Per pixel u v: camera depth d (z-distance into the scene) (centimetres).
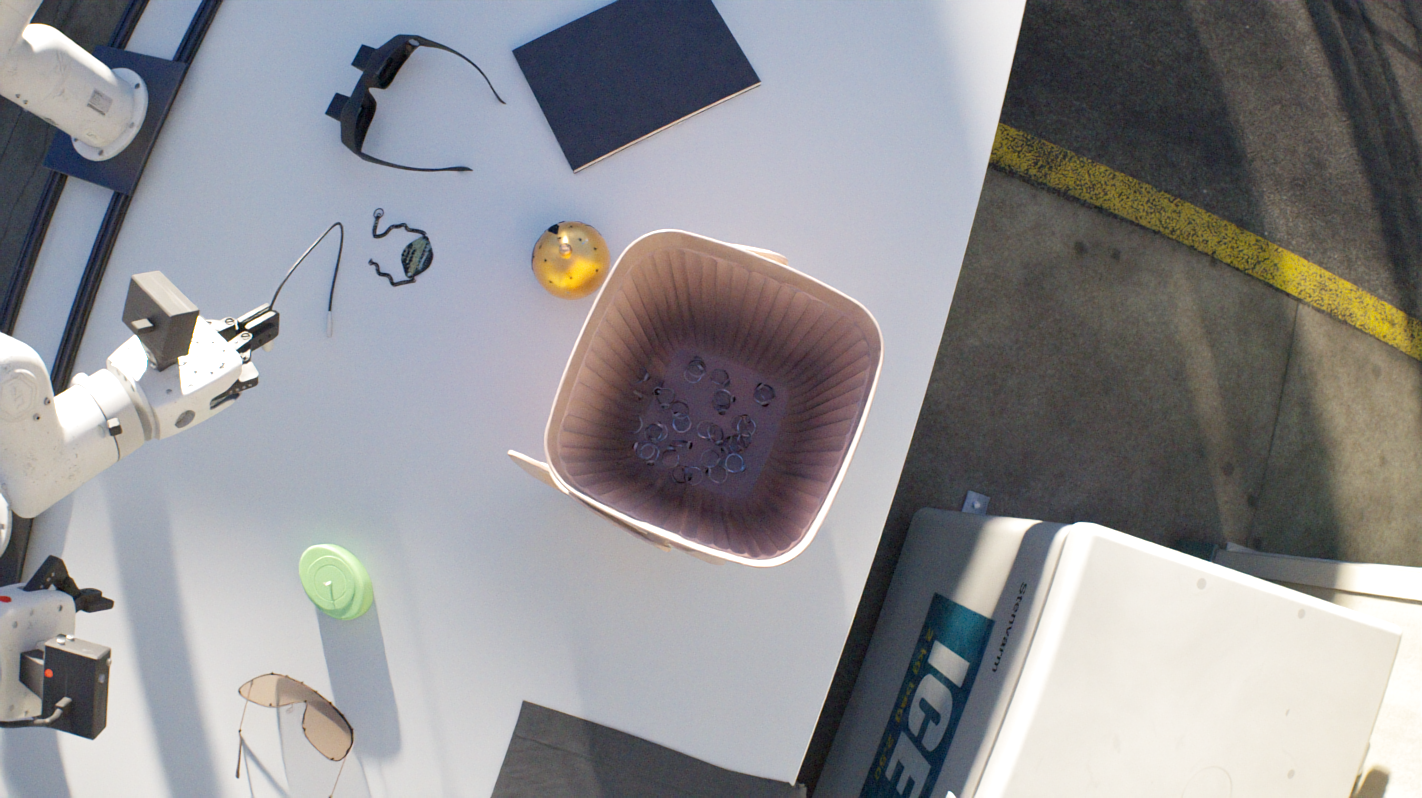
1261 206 179.3
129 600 87.6
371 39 94.9
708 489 89.3
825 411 76.6
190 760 85.7
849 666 167.9
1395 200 180.3
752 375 90.6
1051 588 90.8
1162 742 84.5
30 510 55.0
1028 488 171.9
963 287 176.2
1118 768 84.2
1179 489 172.0
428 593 88.3
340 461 89.7
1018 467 172.3
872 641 162.5
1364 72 184.2
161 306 60.9
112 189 90.3
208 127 93.8
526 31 95.0
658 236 62.0
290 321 91.2
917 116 94.2
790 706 87.4
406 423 90.2
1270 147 181.0
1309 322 176.3
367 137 93.6
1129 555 86.8
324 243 92.2
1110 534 87.2
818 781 160.7
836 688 167.4
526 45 93.8
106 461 61.1
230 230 92.3
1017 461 172.5
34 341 90.8
